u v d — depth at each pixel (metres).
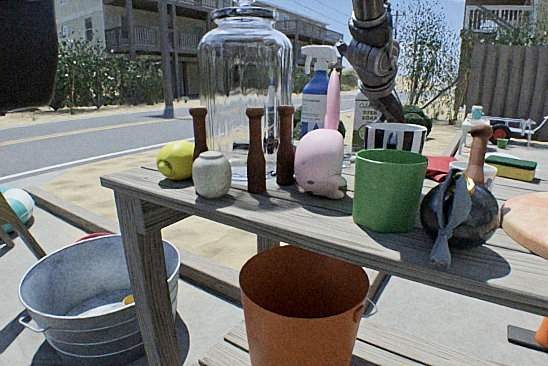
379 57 0.495
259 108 0.481
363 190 0.386
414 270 0.320
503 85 5.630
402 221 0.381
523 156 4.465
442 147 4.982
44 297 1.208
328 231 0.389
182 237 2.050
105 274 1.467
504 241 0.360
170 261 1.402
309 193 0.495
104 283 1.469
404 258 0.329
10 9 0.201
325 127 0.555
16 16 0.207
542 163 4.068
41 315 0.925
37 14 0.226
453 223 0.295
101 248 1.446
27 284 1.120
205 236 2.065
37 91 0.254
